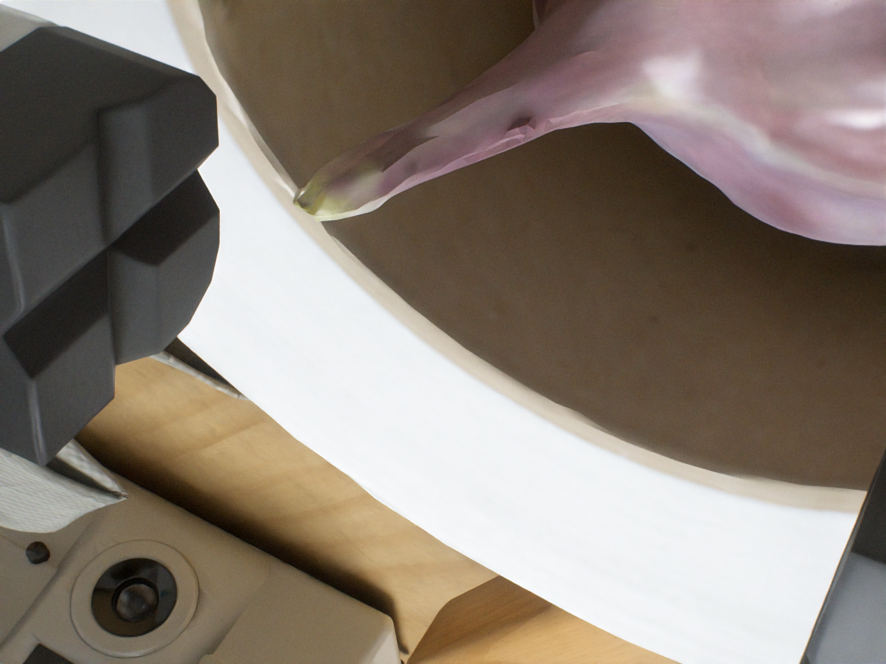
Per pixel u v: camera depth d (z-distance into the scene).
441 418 0.147
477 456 0.149
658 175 0.149
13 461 0.237
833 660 0.058
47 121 0.072
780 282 0.141
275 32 0.127
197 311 0.157
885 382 0.126
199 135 0.080
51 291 0.074
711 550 0.138
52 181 0.069
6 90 0.074
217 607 0.342
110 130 0.074
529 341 0.137
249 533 0.364
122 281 0.081
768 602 0.140
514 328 0.138
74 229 0.072
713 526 0.135
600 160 0.149
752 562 0.136
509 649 0.237
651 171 0.149
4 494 0.255
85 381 0.079
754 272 0.142
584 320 0.139
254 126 0.126
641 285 0.142
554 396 0.134
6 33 0.078
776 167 0.110
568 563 0.154
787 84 0.102
